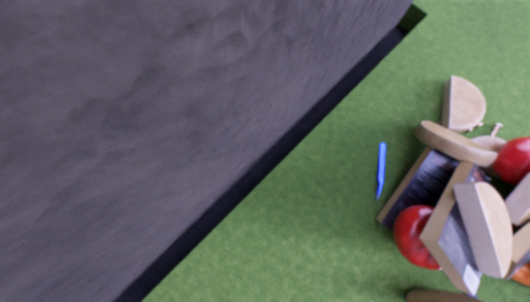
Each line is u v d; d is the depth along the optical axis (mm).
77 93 96
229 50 152
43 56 78
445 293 396
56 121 98
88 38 84
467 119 459
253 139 359
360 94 518
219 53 146
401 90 519
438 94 516
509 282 422
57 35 77
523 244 333
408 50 544
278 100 310
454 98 478
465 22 562
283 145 574
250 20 145
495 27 557
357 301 418
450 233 317
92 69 93
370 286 423
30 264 158
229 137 271
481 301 368
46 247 158
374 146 488
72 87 93
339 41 324
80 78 92
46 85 85
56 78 86
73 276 225
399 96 516
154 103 135
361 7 288
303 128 584
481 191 315
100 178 147
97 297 344
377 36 515
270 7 151
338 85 612
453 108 470
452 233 320
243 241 445
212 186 379
